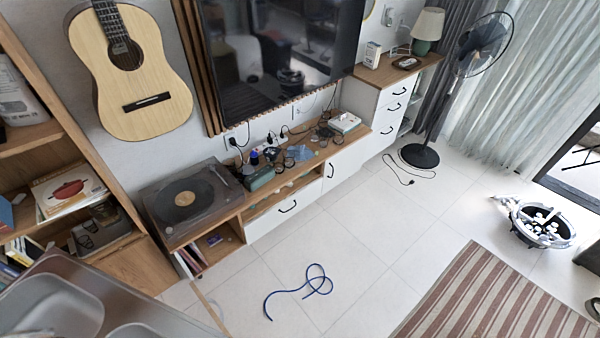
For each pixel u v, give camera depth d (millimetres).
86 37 832
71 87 993
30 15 827
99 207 1169
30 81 707
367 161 2474
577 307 1609
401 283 1698
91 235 1231
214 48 1074
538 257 1831
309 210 2083
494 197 2128
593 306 1571
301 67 1437
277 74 1358
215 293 1643
